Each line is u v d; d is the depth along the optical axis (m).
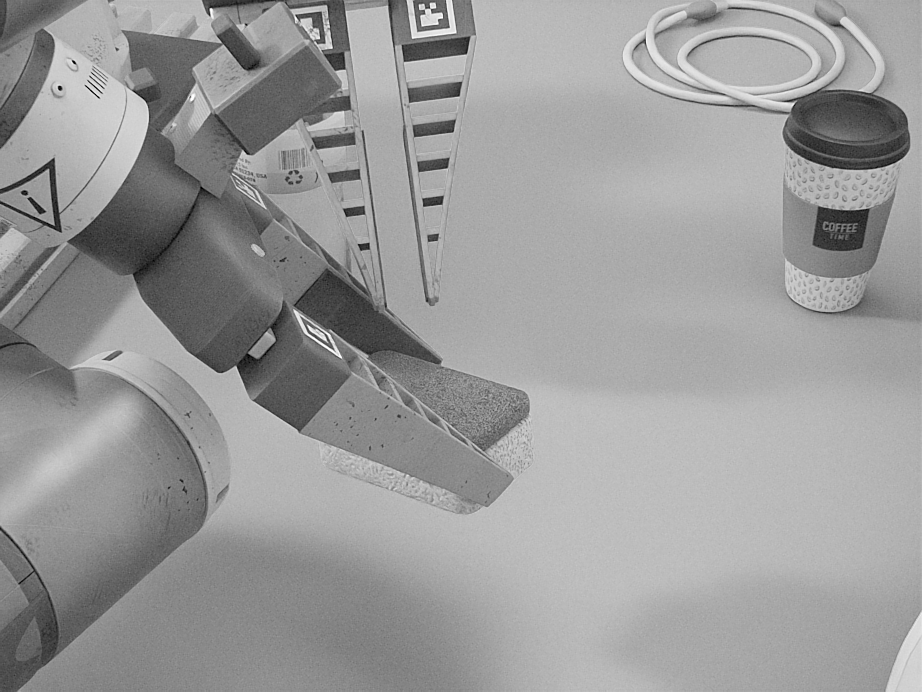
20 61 0.620
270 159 0.896
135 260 0.666
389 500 0.890
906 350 0.987
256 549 0.862
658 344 0.993
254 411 0.947
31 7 0.539
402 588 0.840
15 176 0.630
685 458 0.915
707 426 0.935
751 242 1.074
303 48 0.648
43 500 0.627
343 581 0.844
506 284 1.040
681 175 1.136
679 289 1.035
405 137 0.766
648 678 0.795
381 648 0.810
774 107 1.195
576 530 0.872
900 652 0.760
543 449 0.921
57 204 0.639
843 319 1.011
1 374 0.661
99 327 1.008
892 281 1.041
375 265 0.762
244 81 0.652
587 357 0.983
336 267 0.790
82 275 1.050
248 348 0.646
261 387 0.643
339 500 0.890
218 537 0.869
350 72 0.765
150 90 0.669
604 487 0.897
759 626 0.820
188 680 0.795
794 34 1.291
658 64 1.248
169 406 0.669
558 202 1.111
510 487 0.897
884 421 0.938
